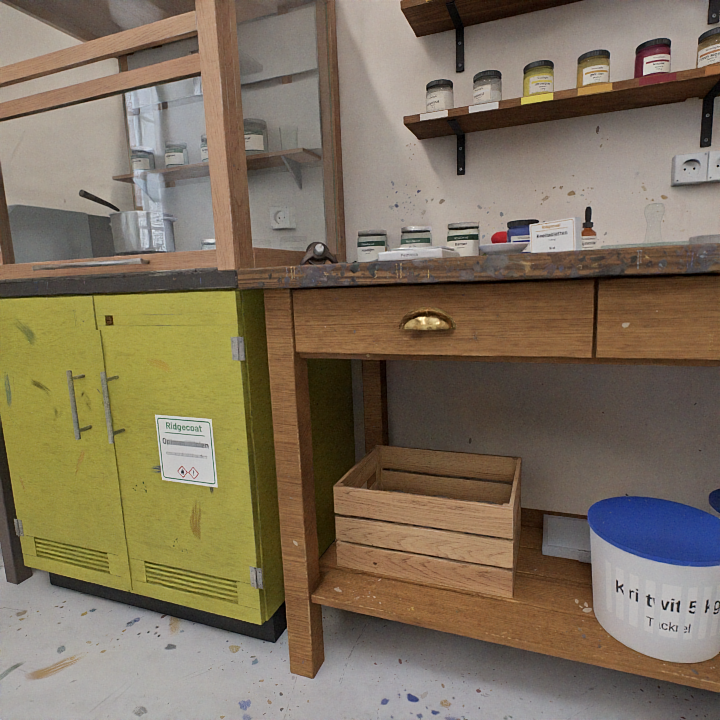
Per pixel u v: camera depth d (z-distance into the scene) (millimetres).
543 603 1007
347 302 920
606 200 1271
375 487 1393
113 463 1212
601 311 769
